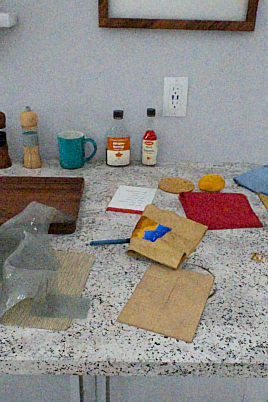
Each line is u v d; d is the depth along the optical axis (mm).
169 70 1213
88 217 999
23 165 1276
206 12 1133
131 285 775
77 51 1188
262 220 1006
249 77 1223
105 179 1198
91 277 793
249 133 1299
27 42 1177
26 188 1123
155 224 947
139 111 1267
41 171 1238
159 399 1068
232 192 1141
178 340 657
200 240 918
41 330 668
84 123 1283
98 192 1121
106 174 1230
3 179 1123
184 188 1142
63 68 1209
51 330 669
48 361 620
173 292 753
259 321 699
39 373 631
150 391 1055
